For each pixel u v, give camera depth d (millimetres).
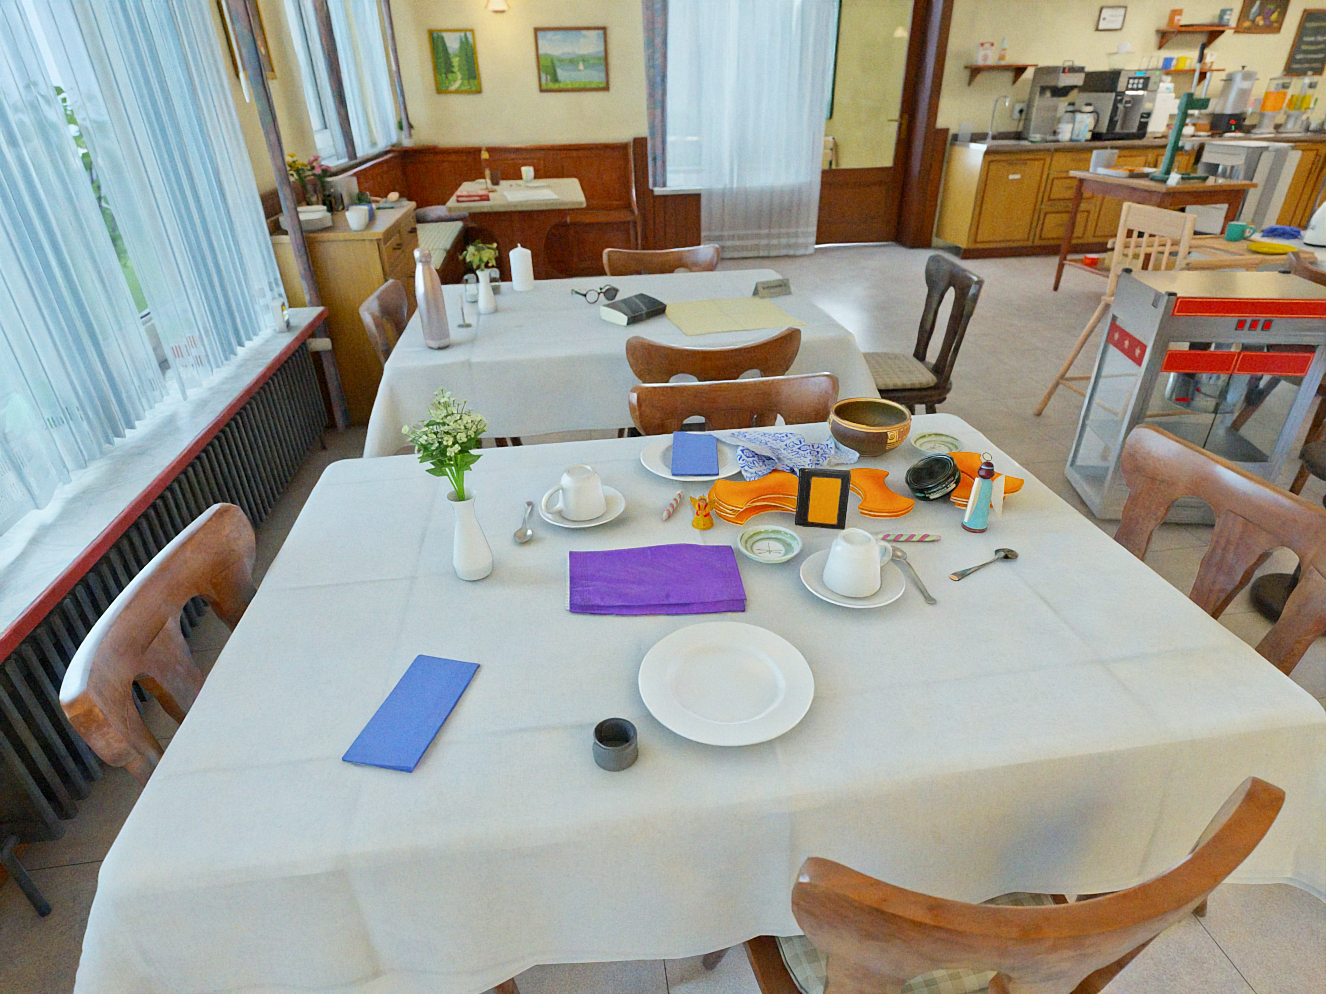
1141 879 869
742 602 989
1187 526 2543
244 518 1137
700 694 840
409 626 969
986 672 875
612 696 850
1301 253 2782
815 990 829
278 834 700
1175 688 845
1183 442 1270
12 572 1365
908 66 6312
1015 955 576
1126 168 4762
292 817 717
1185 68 6390
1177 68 6228
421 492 1290
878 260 6382
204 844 693
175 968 702
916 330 4584
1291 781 815
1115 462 2462
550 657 911
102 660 856
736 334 2067
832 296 5345
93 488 1652
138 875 668
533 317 2257
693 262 2882
